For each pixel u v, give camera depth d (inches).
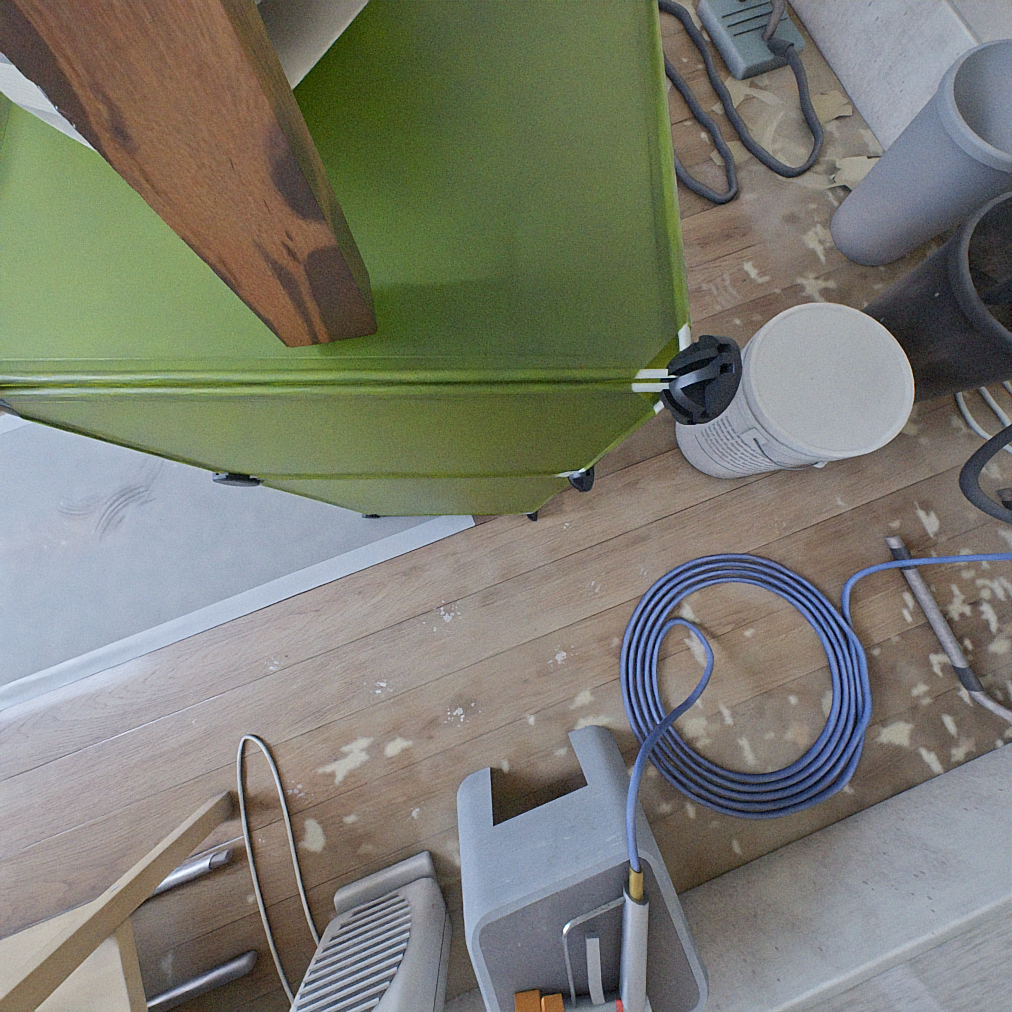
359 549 27.56
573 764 25.41
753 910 21.76
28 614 26.91
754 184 32.48
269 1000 23.38
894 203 26.62
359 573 27.47
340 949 20.25
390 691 26.19
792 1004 17.68
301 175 3.31
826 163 32.75
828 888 21.42
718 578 26.95
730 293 30.88
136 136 2.81
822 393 19.63
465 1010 22.39
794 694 26.05
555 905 16.61
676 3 34.74
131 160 2.95
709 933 21.50
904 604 26.96
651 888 16.69
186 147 2.94
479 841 20.01
